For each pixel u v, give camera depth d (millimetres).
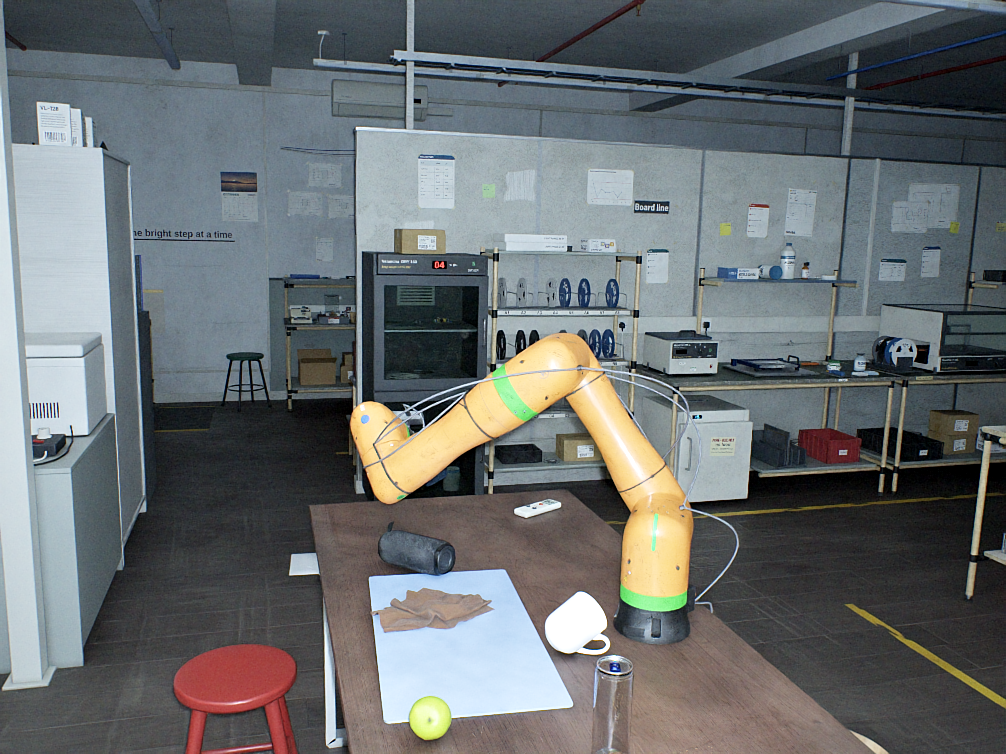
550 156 4988
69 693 2788
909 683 2985
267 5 4625
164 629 3251
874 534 4513
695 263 5355
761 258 5477
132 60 6937
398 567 2021
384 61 6880
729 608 3563
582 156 5040
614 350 5215
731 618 3469
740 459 4911
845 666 3096
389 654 1594
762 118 8546
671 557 1652
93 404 3372
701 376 4892
